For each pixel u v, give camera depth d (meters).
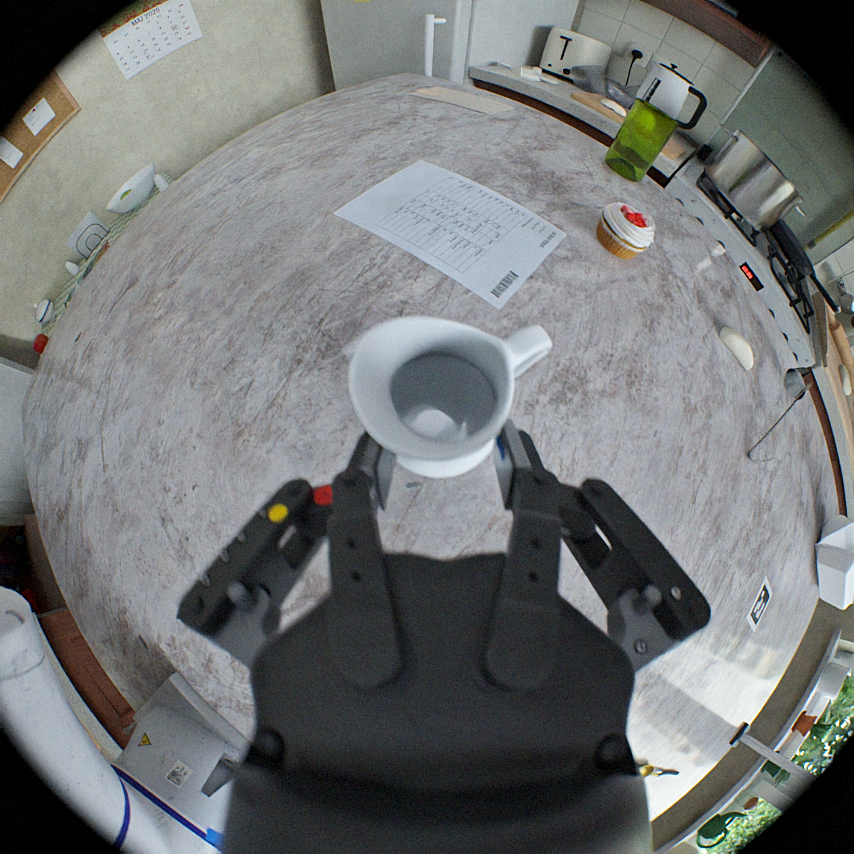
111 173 0.301
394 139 0.271
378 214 0.240
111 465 0.191
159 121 0.294
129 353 0.212
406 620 0.052
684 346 0.228
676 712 0.156
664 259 0.249
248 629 0.051
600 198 0.262
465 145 0.271
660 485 0.203
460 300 0.224
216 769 0.097
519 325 0.222
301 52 0.388
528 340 0.123
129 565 0.175
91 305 0.225
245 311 0.220
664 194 0.284
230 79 0.339
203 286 0.225
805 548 0.188
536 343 0.123
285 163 0.262
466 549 0.193
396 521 0.195
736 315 0.245
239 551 0.064
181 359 0.211
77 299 0.229
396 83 0.330
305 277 0.226
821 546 0.167
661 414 0.214
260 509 0.078
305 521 0.086
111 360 0.210
